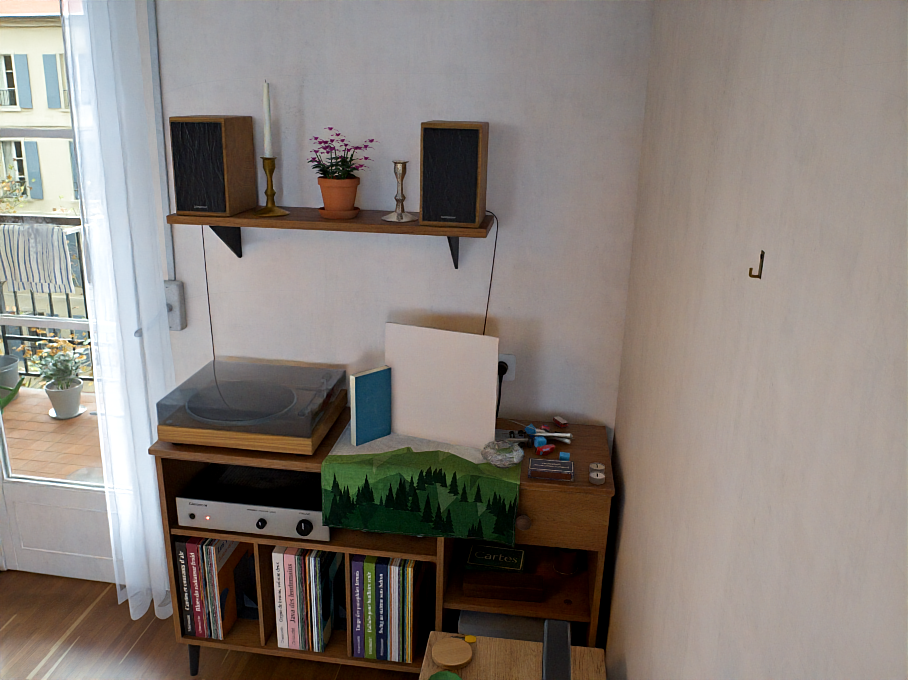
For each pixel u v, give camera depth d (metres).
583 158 2.021
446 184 1.857
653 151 1.746
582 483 1.855
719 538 0.910
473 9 1.946
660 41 1.727
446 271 2.165
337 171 1.950
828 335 0.603
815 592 0.591
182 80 2.101
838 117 0.607
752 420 0.805
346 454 1.971
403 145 2.075
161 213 2.228
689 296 1.206
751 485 0.792
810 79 0.680
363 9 1.982
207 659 2.325
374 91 2.042
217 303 2.290
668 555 1.234
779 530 0.691
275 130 2.109
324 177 2.009
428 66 2.004
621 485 1.960
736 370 0.886
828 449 0.587
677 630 1.115
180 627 2.175
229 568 2.202
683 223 1.300
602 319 2.146
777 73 0.786
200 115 2.024
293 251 2.208
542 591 2.027
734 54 0.986
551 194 2.061
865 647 0.494
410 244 2.156
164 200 2.202
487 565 2.144
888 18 0.519
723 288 0.977
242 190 2.036
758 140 0.848
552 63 1.960
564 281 2.128
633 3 1.891
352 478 1.908
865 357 0.530
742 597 0.793
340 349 2.281
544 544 1.906
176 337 2.343
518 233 2.105
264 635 2.157
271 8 2.011
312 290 2.237
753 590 0.756
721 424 0.941
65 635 2.400
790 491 0.669
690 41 1.327
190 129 1.901
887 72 0.517
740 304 0.886
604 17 1.910
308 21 2.009
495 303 2.174
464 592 2.080
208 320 2.311
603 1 1.899
